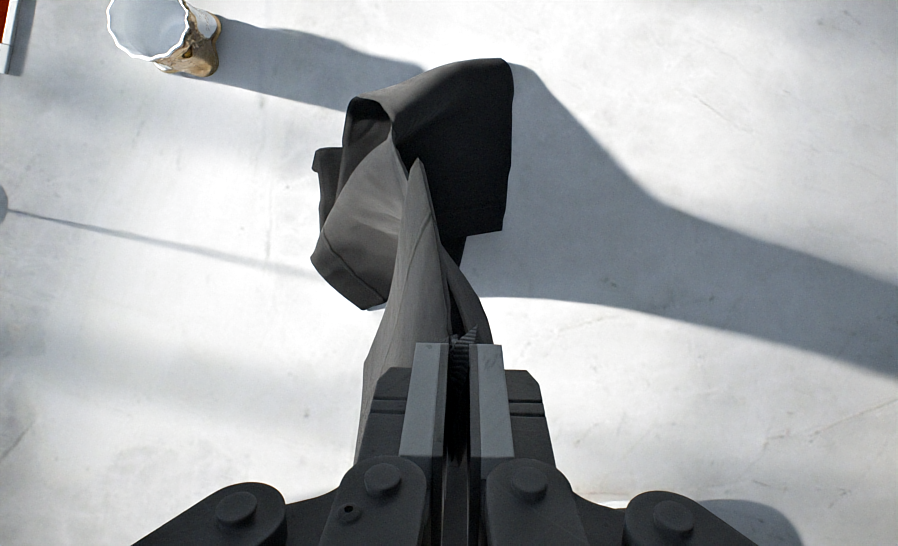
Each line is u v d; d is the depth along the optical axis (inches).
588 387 22.07
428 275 5.81
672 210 21.93
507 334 21.81
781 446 22.58
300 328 21.39
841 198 22.26
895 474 22.89
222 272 21.15
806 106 22.02
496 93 20.83
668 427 22.31
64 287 20.87
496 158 21.28
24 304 20.83
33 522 21.19
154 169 20.85
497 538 2.97
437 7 21.12
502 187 21.38
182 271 21.07
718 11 21.68
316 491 21.69
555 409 22.04
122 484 21.30
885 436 22.79
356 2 20.96
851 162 22.21
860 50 22.03
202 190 20.98
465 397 4.67
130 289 21.00
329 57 21.00
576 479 22.21
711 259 22.10
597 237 21.82
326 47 20.98
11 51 20.36
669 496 3.26
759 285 22.24
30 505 21.16
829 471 22.74
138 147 20.79
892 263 22.49
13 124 20.53
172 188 20.92
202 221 21.03
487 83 20.49
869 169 22.27
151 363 21.16
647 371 22.16
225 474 21.49
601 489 22.28
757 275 22.22
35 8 20.39
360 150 20.56
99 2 20.49
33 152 20.61
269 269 21.23
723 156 21.94
